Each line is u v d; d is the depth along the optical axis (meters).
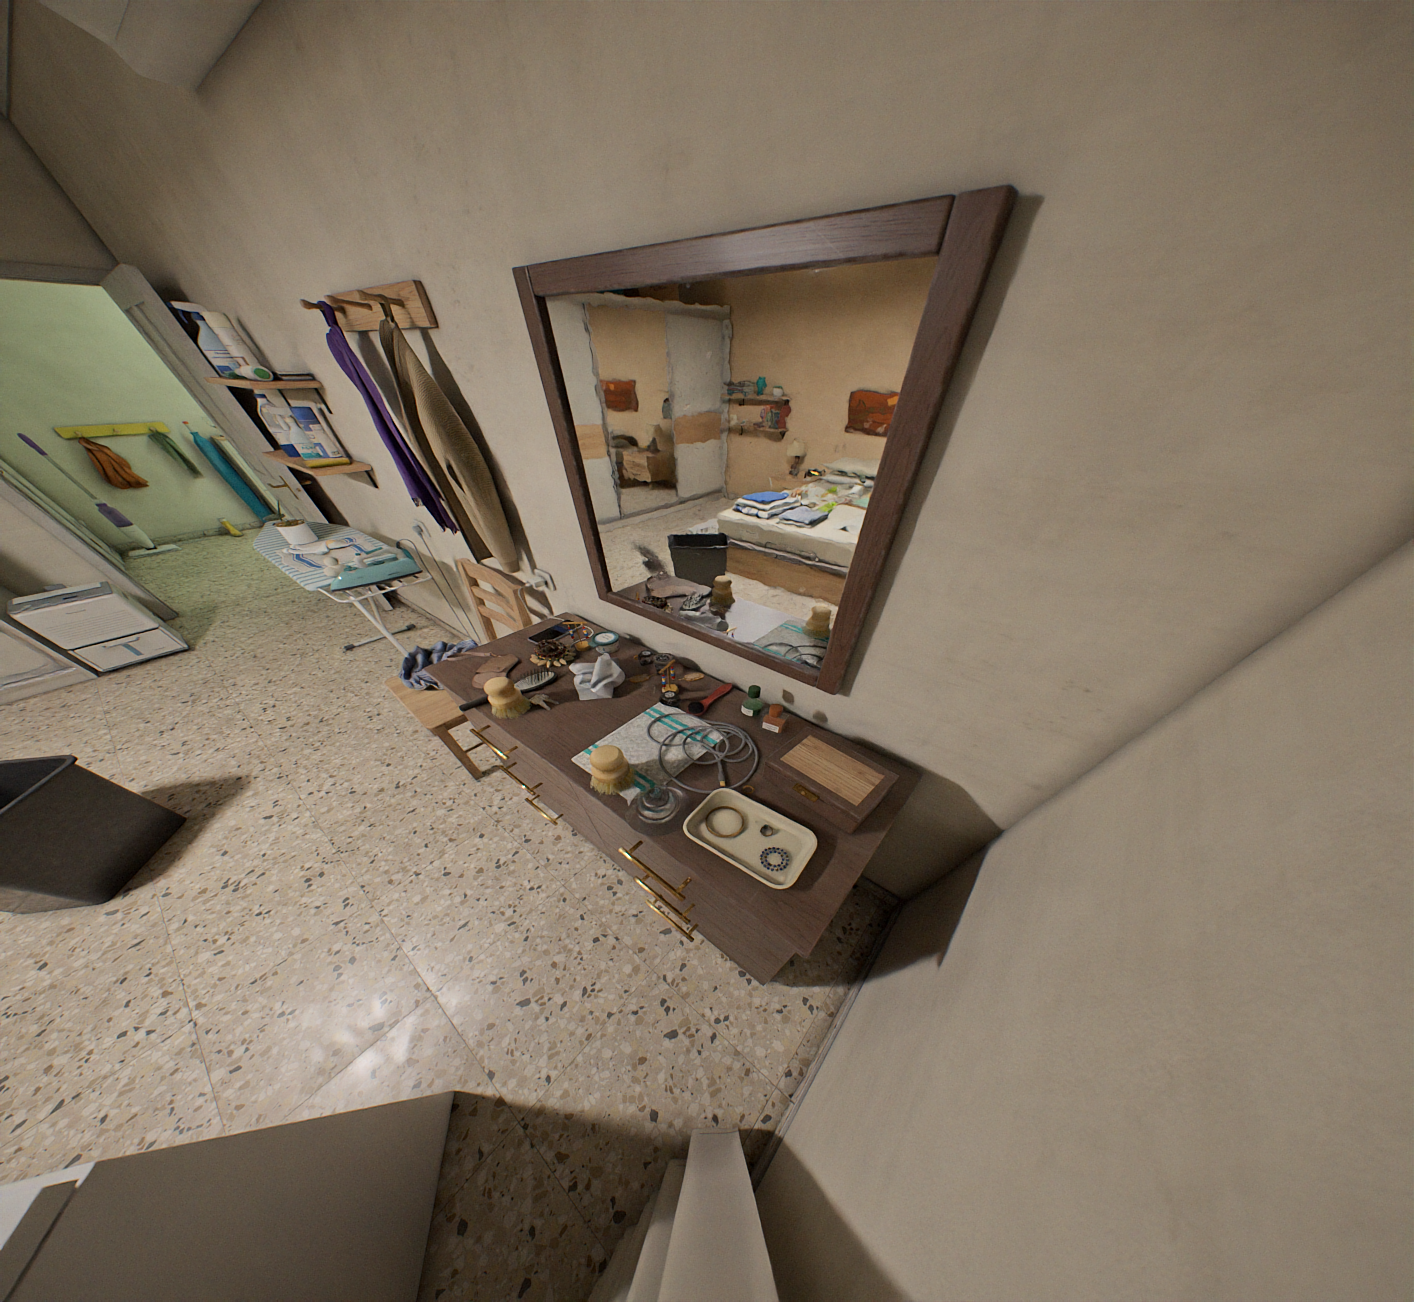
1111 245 0.355
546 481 1.054
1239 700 0.430
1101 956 0.377
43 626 2.040
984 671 0.666
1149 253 0.346
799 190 0.448
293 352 1.479
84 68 1.141
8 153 1.756
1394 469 0.341
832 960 1.223
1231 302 0.338
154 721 1.996
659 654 1.135
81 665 2.217
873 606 0.713
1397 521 0.355
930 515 0.571
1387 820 0.239
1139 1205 0.230
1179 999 0.284
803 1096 0.953
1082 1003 0.362
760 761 0.900
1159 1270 0.205
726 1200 0.524
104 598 2.133
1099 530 0.475
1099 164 0.335
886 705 0.837
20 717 2.010
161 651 2.377
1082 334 0.394
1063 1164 0.285
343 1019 1.104
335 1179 0.664
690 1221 0.470
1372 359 0.318
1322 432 0.350
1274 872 0.280
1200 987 0.276
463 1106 0.978
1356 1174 0.169
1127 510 0.451
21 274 1.891
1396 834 0.231
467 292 0.819
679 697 1.017
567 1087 1.005
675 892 0.784
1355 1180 0.168
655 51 0.448
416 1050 1.056
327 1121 0.669
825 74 0.389
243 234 1.184
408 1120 0.838
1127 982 0.333
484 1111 0.972
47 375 3.066
